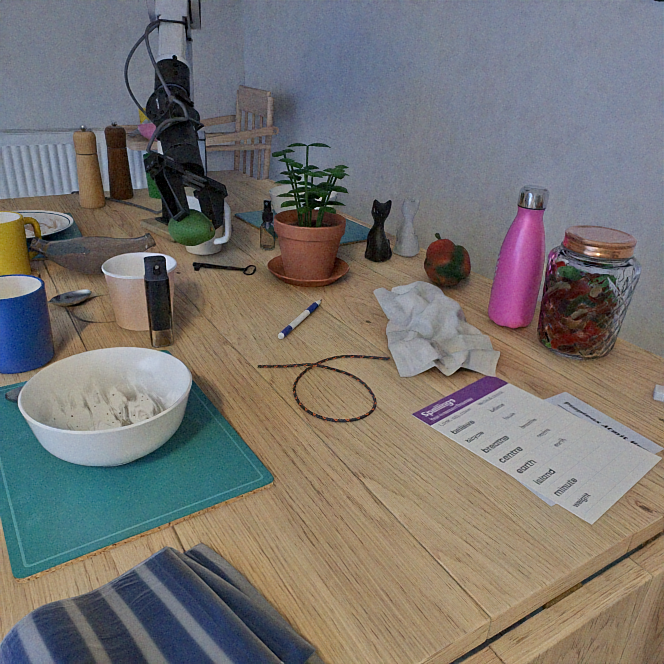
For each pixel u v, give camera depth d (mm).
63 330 793
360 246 1187
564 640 442
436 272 977
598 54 1274
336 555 466
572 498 538
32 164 2344
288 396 672
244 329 822
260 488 526
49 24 2293
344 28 2034
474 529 498
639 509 530
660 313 1267
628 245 719
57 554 446
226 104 2776
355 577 447
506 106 1510
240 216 1324
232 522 492
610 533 502
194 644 377
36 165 2349
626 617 501
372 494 532
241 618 399
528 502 531
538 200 788
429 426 631
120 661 358
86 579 434
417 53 1750
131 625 385
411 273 1058
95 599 400
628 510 528
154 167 876
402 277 1038
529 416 656
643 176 1241
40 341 690
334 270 1034
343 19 2029
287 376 712
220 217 939
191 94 1136
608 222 1330
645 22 1178
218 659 369
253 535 481
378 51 1902
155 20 1078
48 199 1401
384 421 636
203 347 768
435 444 603
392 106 1895
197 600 407
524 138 1481
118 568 445
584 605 465
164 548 450
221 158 2867
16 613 406
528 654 425
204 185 953
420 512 513
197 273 1008
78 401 589
